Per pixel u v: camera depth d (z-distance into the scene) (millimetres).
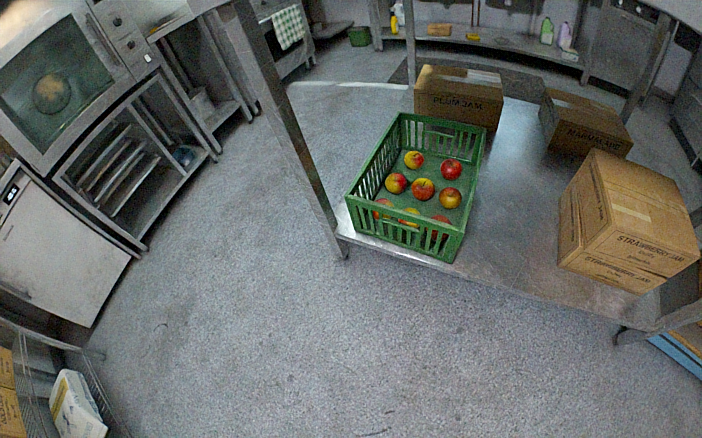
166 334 907
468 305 754
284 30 1485
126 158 1096
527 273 561
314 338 805
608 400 411
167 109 1601
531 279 549
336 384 703
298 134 487
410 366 691
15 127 428
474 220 688
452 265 630
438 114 940
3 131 382
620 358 467
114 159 1153
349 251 970
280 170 1331
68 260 814
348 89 1712
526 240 612
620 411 366
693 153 649
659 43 321
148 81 941
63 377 552
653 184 337
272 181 1294
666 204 299
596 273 466
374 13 1752
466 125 683
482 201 717
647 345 435
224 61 1344
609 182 381
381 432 590
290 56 1726
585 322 590
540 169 732
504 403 547
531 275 555
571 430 414
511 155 793
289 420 654
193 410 701
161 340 893
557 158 740
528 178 723
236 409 694
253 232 1125
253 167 1404
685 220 258
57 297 759
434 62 1758
